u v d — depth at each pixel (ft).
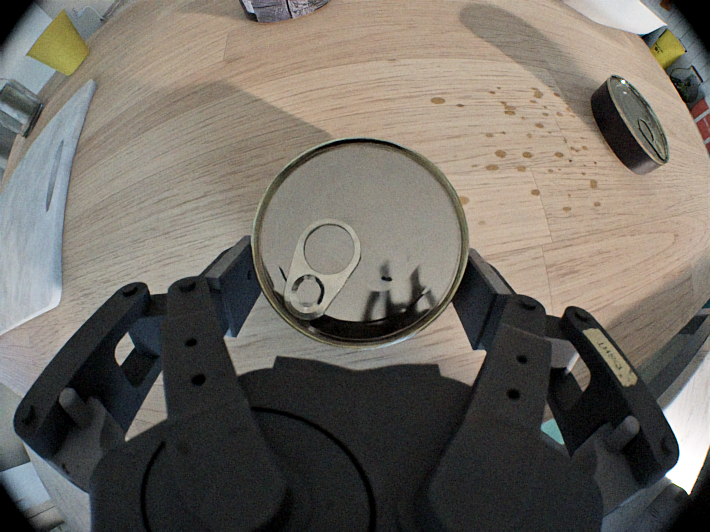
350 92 0.437
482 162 0.408
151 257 0.423
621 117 0.313
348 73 0.444
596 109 0.382
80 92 0.500
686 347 0.333
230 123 0.445
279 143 0.431
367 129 0.425
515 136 0.411
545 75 0.427
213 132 0.445
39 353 0.424
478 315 0.265
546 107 0.416
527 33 0.448
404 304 0.298
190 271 0.414
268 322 0.396
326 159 0.324
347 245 0.309
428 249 0.304
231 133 0.441
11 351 0.441
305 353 0.388
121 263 0.427
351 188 0.317
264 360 0.390
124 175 0.453
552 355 0.200
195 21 0.520
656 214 0.371
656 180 0.380
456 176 0.407
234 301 0.266
